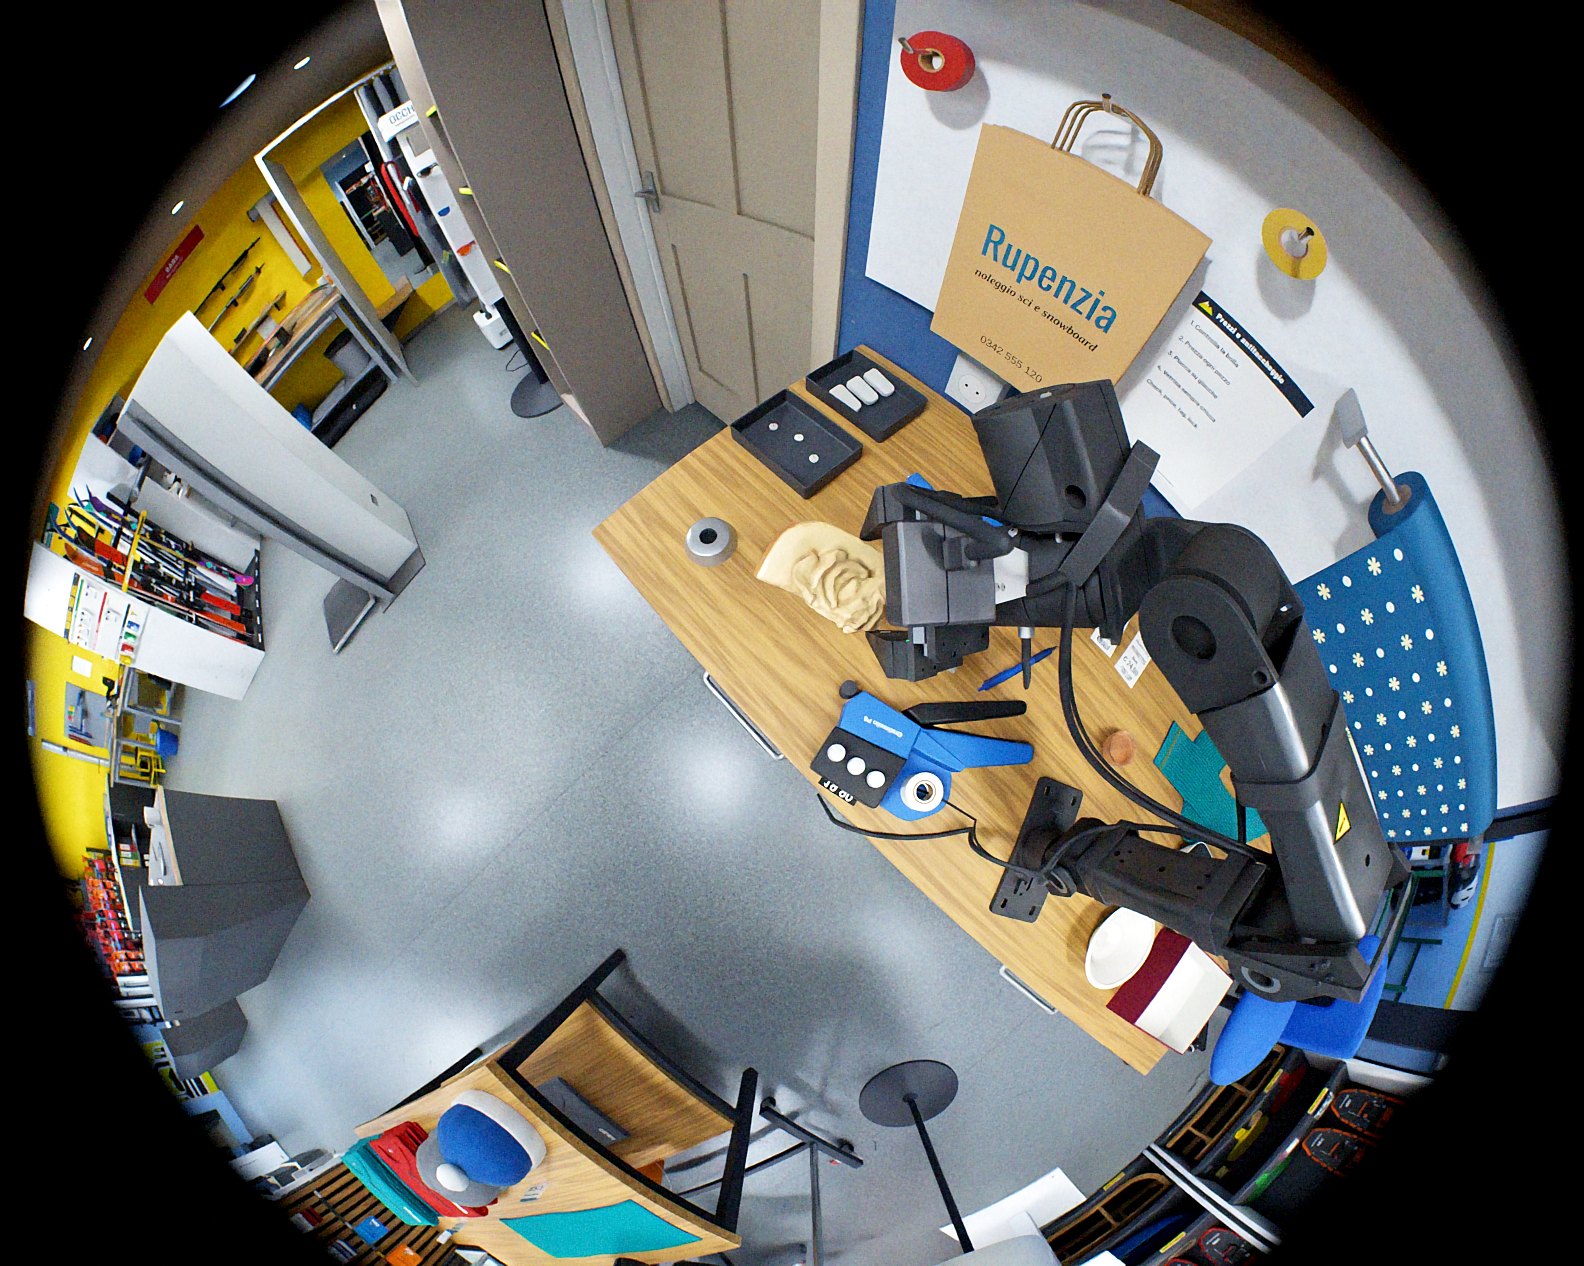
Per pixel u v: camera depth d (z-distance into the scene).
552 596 1.543
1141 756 0.517
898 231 0.458
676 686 1.452
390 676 1.445
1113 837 0.329
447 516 1.662
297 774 1.278
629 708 1.430
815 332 0.776
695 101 0.489
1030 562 0.213
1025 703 0.513
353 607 1.489
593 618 1.519
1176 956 0.368
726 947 1.208
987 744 0.493
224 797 0.837
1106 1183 0.638
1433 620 0.102
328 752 1.328
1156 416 0.391
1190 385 0.324
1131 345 0.306
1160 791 0.500
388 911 1.144
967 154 0.293
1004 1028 1.087
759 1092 1.026
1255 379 0.247
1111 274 0.264
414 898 1.180
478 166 0.497
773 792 1.359
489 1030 1.030
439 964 1.101
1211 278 0.214
